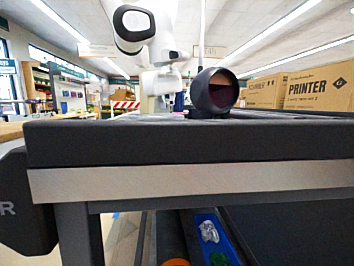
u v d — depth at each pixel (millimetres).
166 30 409
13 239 158
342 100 520
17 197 149
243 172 168
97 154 147
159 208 194
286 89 748
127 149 149
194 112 316
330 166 179
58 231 181
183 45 5429
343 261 372
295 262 504
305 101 651
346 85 508
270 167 171
